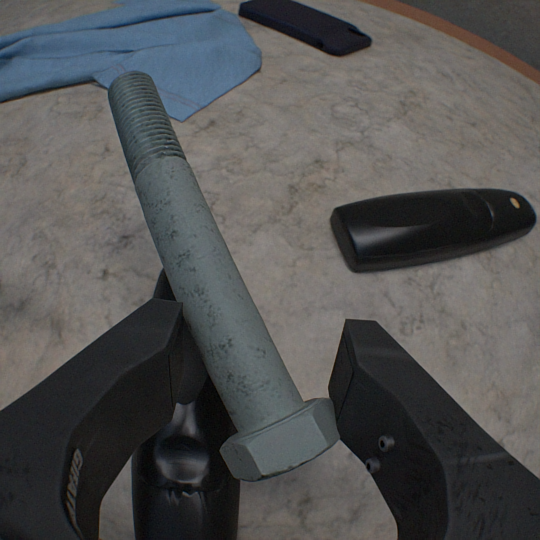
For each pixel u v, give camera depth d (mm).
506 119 344
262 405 92
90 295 178
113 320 174
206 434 132
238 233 210
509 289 219
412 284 209
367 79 323
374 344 93
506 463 57
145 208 111
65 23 301
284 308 191
